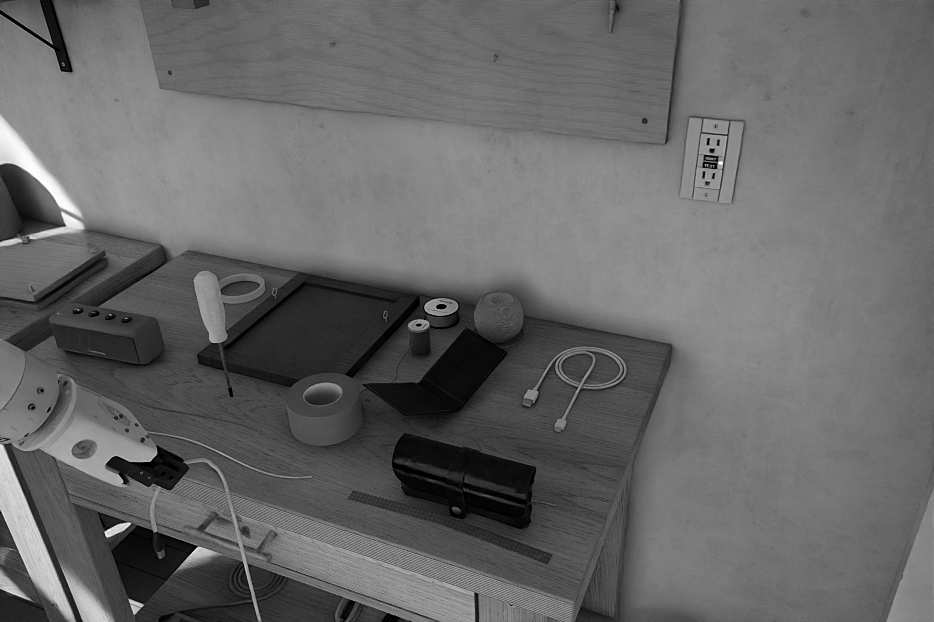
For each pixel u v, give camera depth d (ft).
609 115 3.598
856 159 3.333
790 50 3.233
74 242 5.330
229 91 4.377
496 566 2.916
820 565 4.411
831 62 3.197
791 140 3.396
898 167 3.286
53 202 5.492
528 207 4.048
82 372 4.048
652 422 4.392
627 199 3.815
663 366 3.942
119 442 2.505
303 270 4.879
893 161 3.282
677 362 4.143
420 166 4.185
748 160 3.505
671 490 4.570
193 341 4.260
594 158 3.781
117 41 4.587
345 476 3.341
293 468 3.393
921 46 3.055
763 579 4.619
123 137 4.935
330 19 3.921
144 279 4.865
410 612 3.424
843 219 3.469
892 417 3.824
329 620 5.093
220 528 3.695
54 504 4.211
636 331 4.150
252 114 4.457
